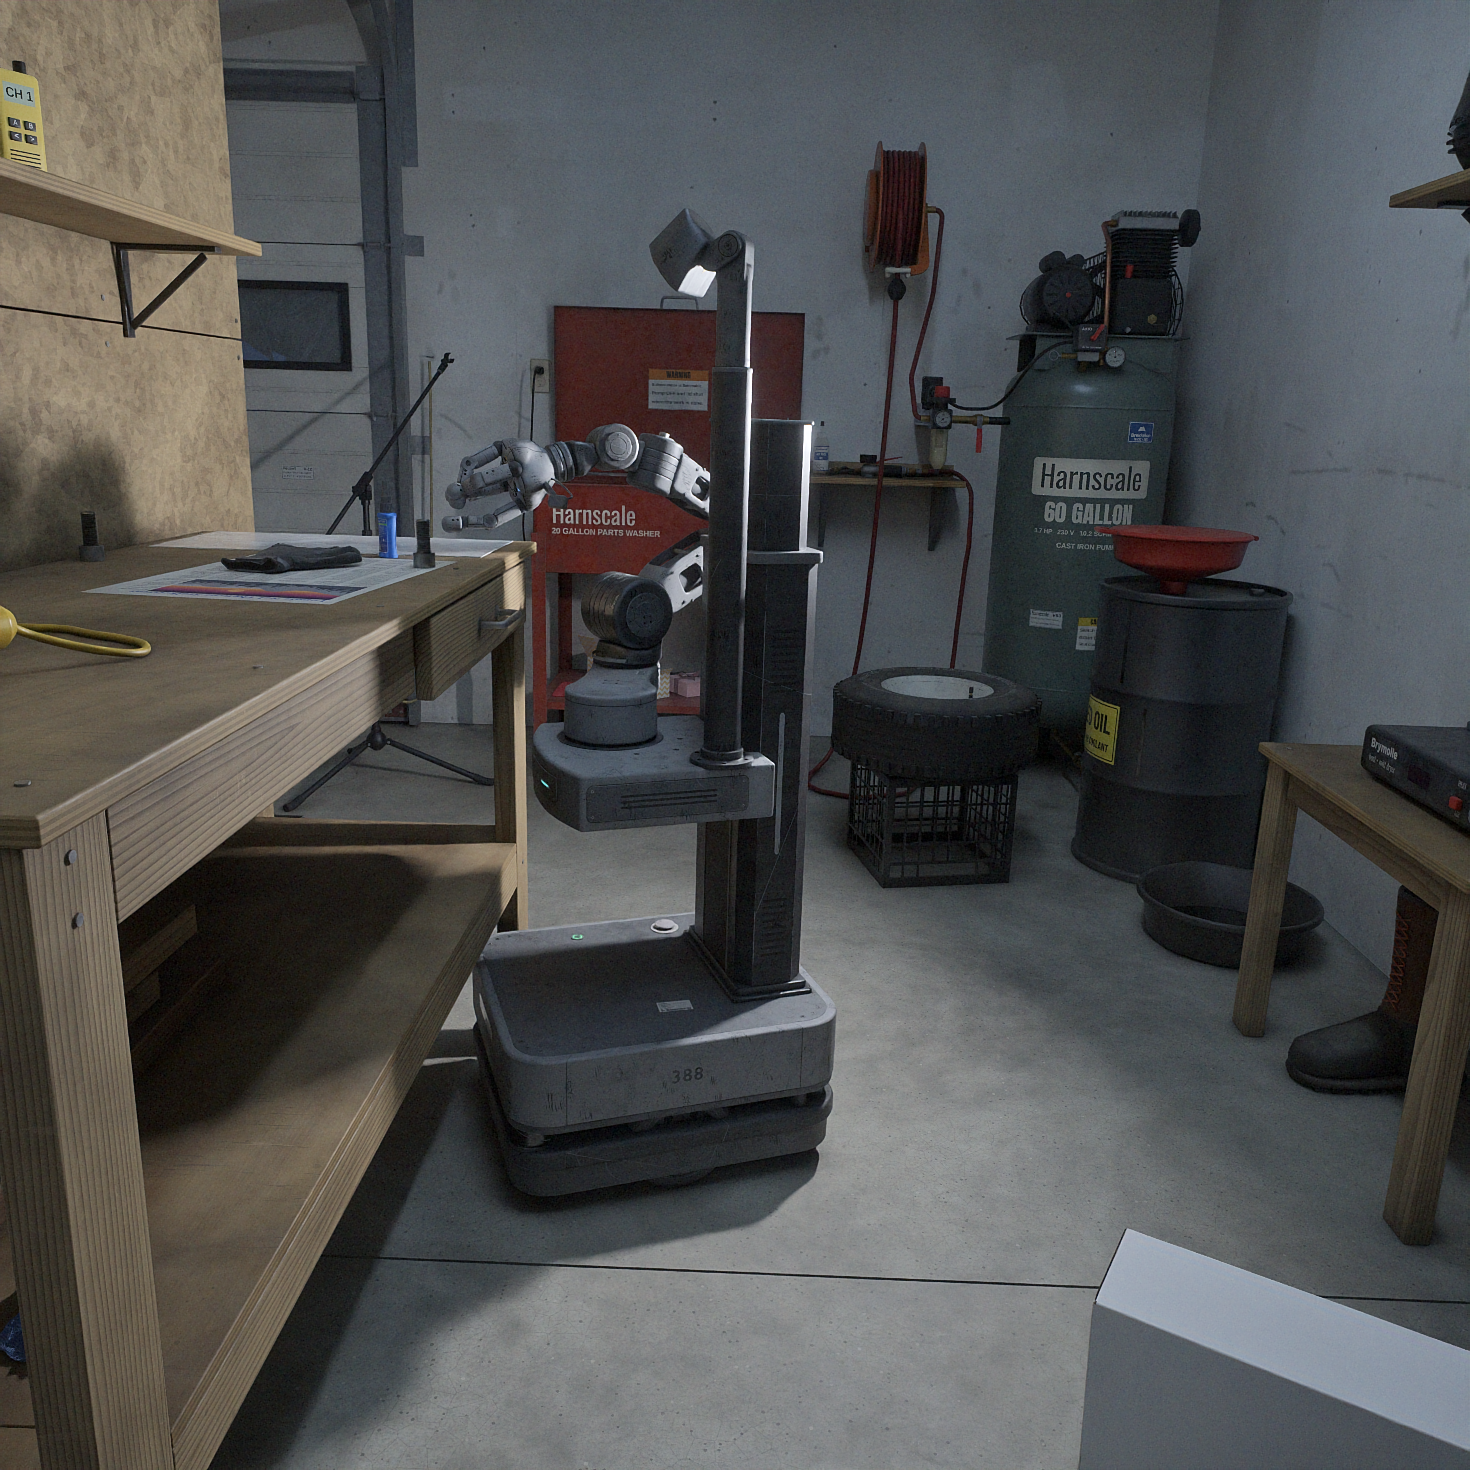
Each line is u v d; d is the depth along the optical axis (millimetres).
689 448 4153
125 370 1815
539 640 3801
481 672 4406
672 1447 1371
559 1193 1743
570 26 3875
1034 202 3973
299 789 3643
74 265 1673
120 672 999
